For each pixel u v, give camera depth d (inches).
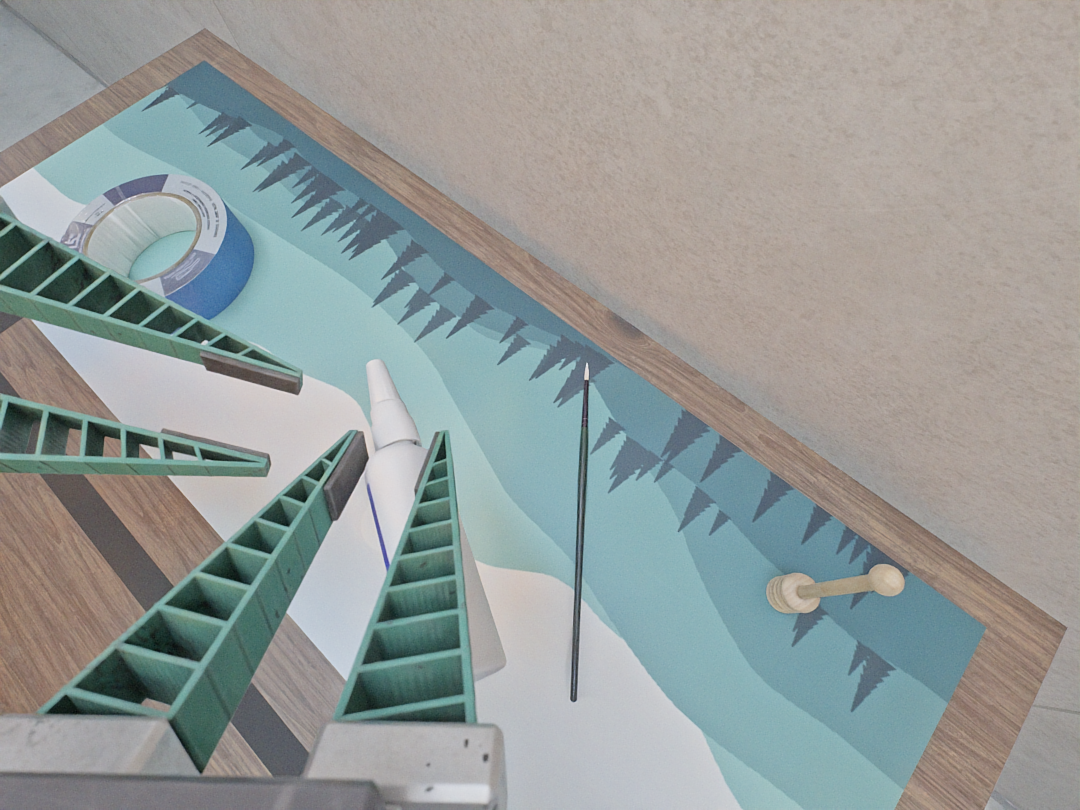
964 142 9.10
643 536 12.78
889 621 11.89
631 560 12.57
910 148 9.74
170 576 12.81
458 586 4.80
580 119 14.83
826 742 11.03
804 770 10.85
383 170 17.84
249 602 4.71
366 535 12.98
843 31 9.10
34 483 13.84
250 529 5.60
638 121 13.51
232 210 17.24
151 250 16.68
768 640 11.81
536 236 21.21
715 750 11.03
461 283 15.84
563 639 11.94
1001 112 8.47
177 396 14.63
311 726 11.48
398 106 21.02
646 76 12.38
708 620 12.01
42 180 18.01
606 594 12.29
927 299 11.73
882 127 9.79
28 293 6.48
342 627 12.17
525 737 11.22
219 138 18.56
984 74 8.26
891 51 8.85
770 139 11.45
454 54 16.42
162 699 4.54
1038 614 11.93
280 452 13.90
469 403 14.29
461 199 23.24
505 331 15.14
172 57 20.50
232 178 17.79
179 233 16.92
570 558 12.63
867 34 8.90
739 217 13.59
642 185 15.09
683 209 14.70
